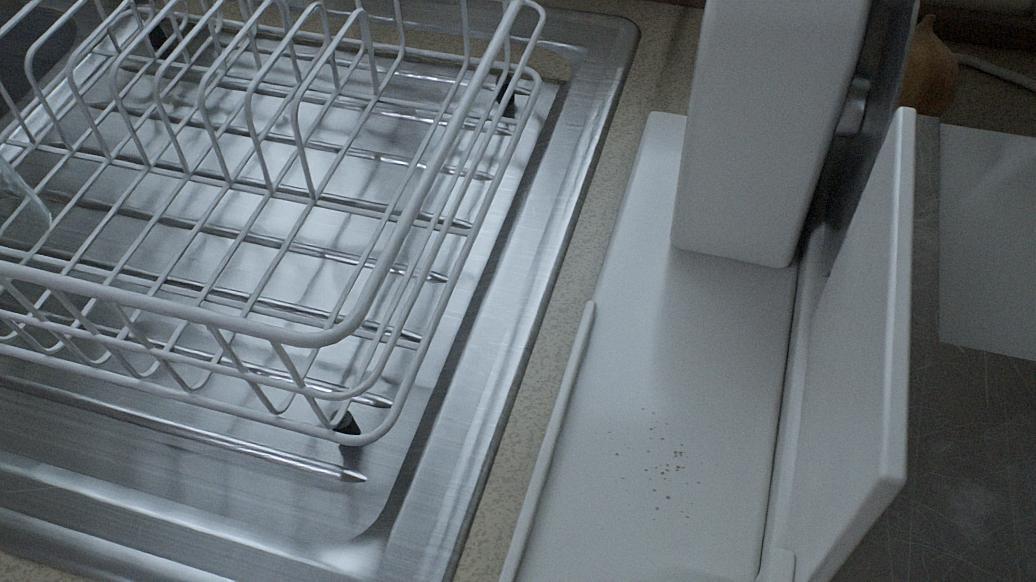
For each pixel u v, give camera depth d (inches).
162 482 17.08
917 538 13.32
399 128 23.31
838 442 10.82
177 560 15.80
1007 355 15.30
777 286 18.29
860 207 13.00
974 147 19.16
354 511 16.50
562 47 24.79
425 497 16.34
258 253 20.74
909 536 13.34
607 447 16.13
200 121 23.73
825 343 13.58
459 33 25.53
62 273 19.32
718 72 14.77
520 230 20.45
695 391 16.79
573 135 22.43
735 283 18.39
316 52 25.61
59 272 20.67
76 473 17.28
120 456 17.48
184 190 22.22
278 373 18.42
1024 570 12.93
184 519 16.32
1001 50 23.89
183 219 21.42
